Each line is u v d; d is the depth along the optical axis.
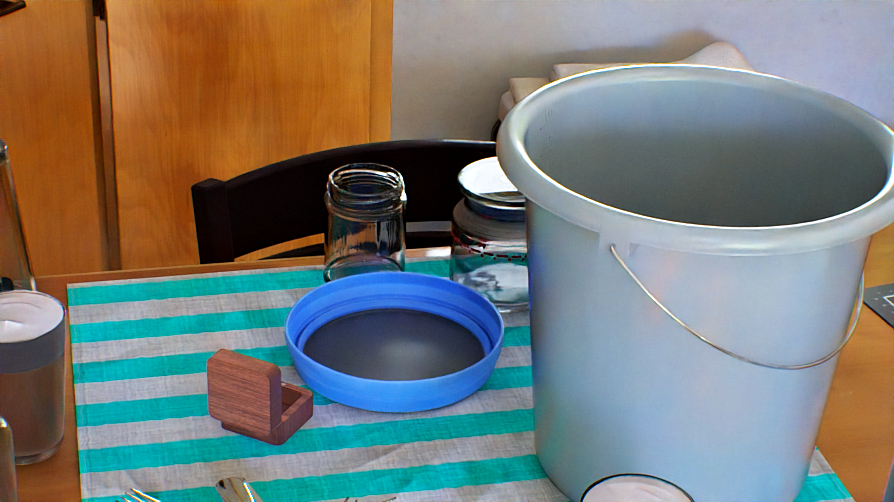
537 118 1.284
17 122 2.234
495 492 1.322
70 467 1.333
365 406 1.407
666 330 1.175
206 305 1.550
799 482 1.300
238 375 1.332
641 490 1.130
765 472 1.254
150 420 1.390
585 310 1.202
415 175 1.749
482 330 1.504
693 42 2.941
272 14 2.361
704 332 1.171
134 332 1.506
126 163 2.416
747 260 1.141
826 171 1.318
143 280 1.585
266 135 2.442
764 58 2.984
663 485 1.137
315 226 1.733
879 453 1.387
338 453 1.360
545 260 1.223
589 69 2.776
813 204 1.335
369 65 2.426
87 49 2.307
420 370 1.458
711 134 1.365
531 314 1.282
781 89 1.332
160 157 2.423
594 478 1.270
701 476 1.239
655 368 1.194
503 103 2.784
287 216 1.712
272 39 2.378
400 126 2.897
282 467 1.341
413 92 2.874
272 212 1.701
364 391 1.395
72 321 1.518
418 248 1.779
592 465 1.265
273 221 1.705
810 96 1.319
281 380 1.448
